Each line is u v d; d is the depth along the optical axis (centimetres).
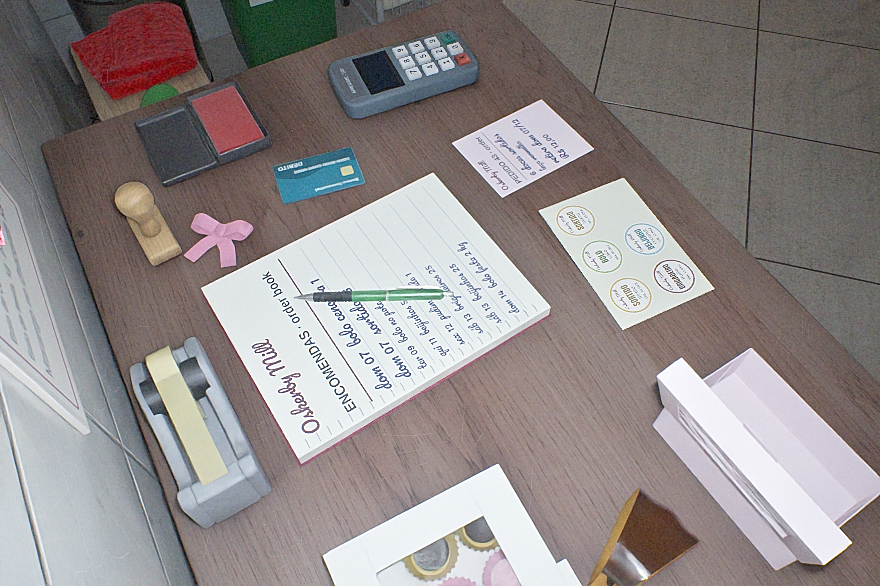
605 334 62.5
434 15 86.6
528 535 48.9
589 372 60.5
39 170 76.1
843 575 51.7
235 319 61.8
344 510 54.3
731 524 53.7
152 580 46.1
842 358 61.2
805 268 160.8
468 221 67.6
